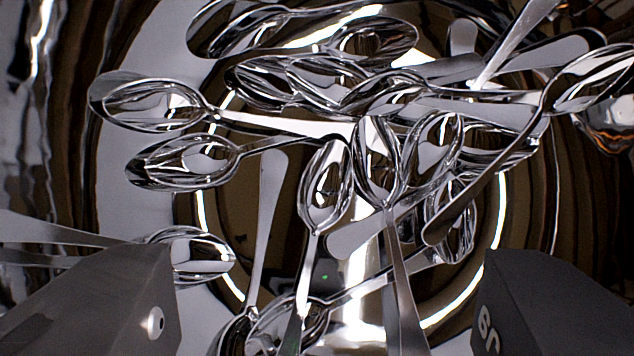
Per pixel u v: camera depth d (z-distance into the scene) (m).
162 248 0.099
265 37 0.286
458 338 0.279
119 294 0.086
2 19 0.200
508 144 0.274
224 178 0.285
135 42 0.257
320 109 0.284
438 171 0.272
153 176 0.257
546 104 0.262
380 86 0.263
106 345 0.075
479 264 0.290
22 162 0.218
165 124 0.268
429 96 0.300
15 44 0.208
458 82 0.289
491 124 0.279
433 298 0.286
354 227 0.278
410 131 0.269
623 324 0.079
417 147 0.277
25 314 0.081
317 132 0.278
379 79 0.258
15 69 0.211
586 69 0.255
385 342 0.280
